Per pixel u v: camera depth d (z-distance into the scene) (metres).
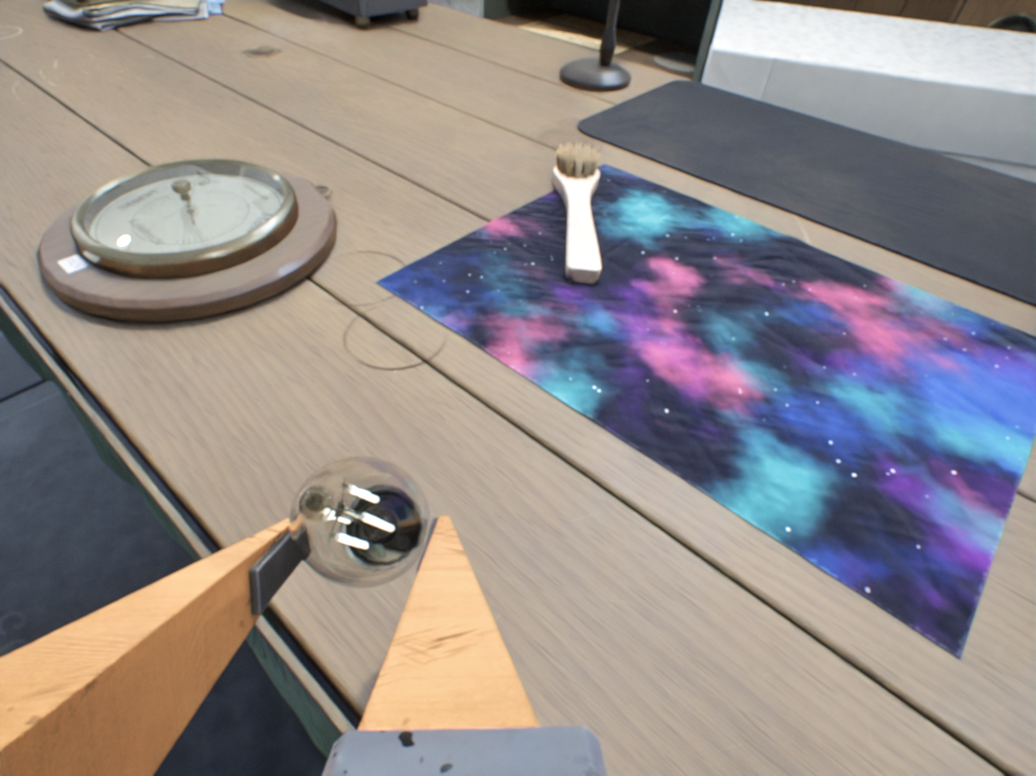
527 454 0.307
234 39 0.782
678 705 0.225
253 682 0.922
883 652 0.242
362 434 0.312
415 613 0.099
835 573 0.266
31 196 0.471
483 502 0.285
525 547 0.269
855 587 0.261
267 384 0.335
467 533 0.273
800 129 0.638
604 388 0.343
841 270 0.444
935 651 0.244
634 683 0.229
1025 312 0.418
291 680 0.264
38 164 0.509
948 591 0.262
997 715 0.227
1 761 0.065
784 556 0.272
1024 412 0.345
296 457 0.299
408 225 0.465
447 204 0.492
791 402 0.342
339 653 0.232
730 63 0.849
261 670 0.935
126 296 0.357
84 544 1.074
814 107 0.853
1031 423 0.338
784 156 0.585
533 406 0.332
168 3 0.828
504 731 0.061
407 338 0.369
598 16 2.244
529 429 0.320
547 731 0.061
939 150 0.846
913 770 0.213
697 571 0.264
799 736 0.219
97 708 0.080
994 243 0.481
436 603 0.103
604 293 0.410
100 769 0.081
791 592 0.259
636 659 0.236
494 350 0.363
